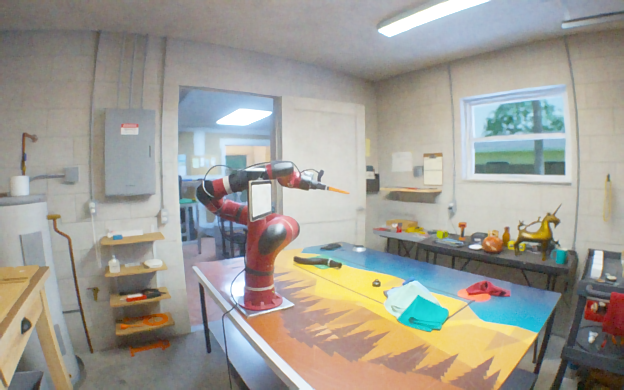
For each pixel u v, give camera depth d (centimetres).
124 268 183.2
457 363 77.4
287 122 260.2
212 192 134.3
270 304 125.6
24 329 71.7
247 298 124.8
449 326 101.3
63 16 137.6
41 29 143.2
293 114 262.5
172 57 204.3
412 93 292.7
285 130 260.0
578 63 154.2
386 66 280.4
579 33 146.6
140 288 201.5
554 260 152.9
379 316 115.6
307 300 135.3
